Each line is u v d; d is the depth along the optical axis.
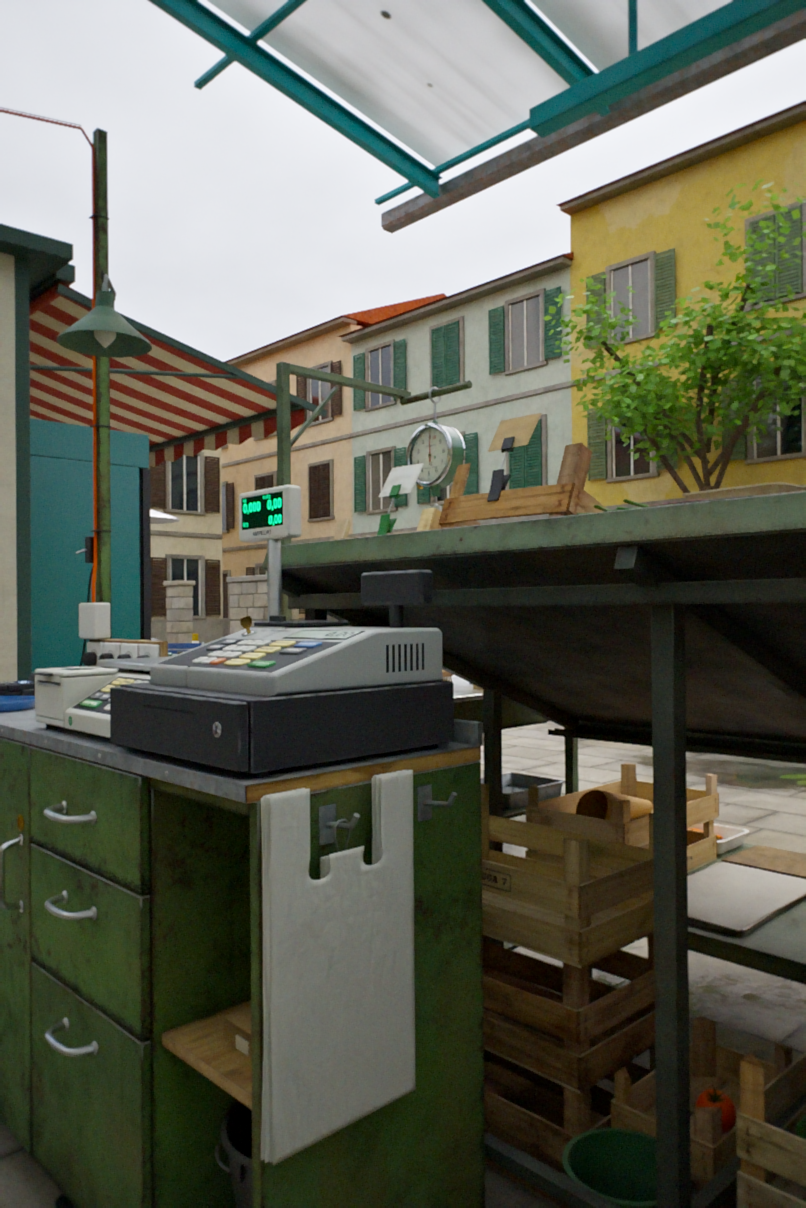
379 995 1.149
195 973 1.311
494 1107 1.665
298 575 1.776
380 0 3.666
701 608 1.295
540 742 7.068
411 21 3.759
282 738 1.114
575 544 1.233
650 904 1.687
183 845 1.299
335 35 3.885
